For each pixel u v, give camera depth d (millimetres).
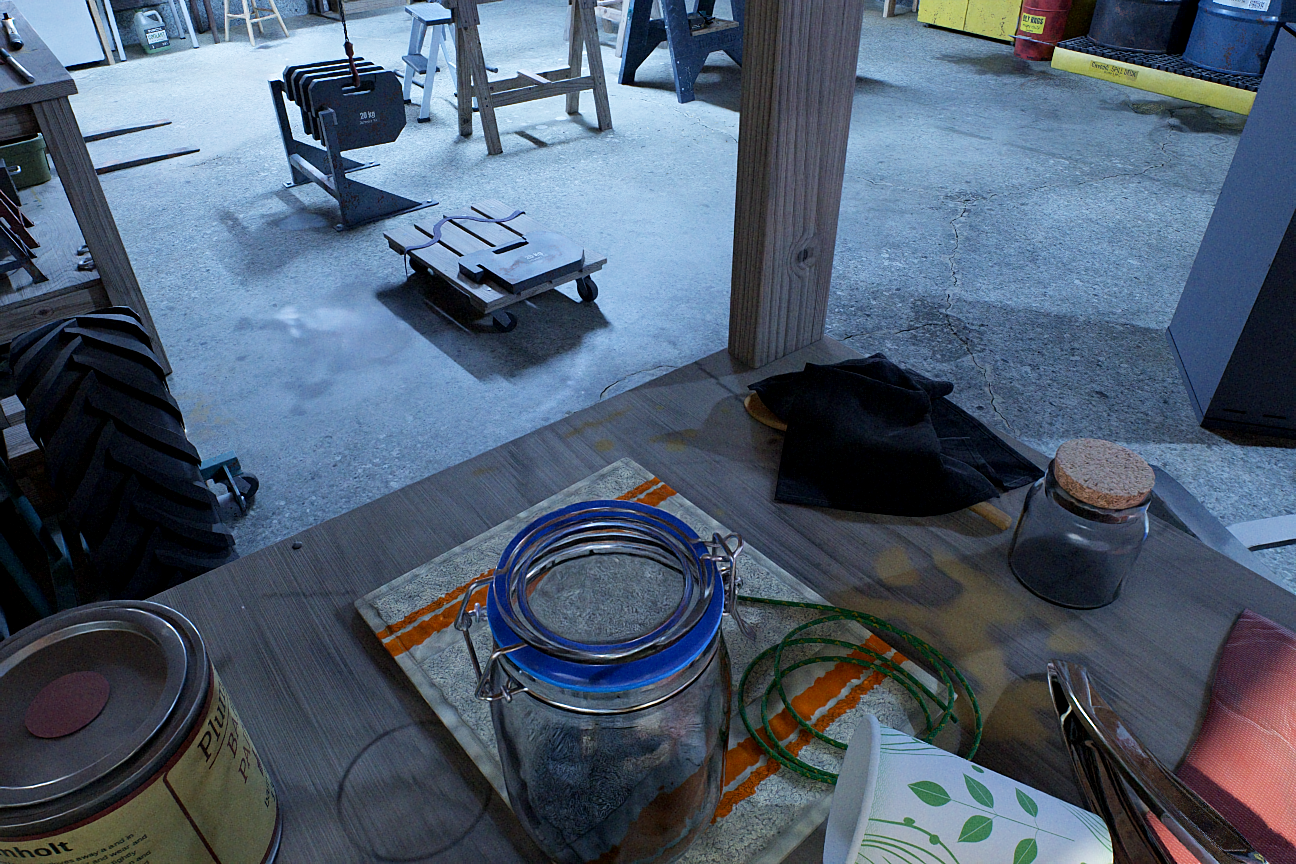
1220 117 4494
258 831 403
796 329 768
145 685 358
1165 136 4249
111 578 1442
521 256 2807
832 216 723
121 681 360
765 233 684
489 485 645
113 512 1398
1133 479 500
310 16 6900
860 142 4200
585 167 3982
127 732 340
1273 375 2202
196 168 4105
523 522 606
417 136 4392
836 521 607
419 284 3080
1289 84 2074
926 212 3513
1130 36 4977
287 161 4145
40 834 312
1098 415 2384
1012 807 369
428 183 3863
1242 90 4491
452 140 4328
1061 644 517
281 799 446
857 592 554
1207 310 2408
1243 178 2283
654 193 3715
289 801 445
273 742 473
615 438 688
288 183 3872
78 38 5653
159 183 3959
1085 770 445
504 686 329
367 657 519
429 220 3143
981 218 3459
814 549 586
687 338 2749
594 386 2541
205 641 530
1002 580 560
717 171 3912
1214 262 2406
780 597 546
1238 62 4585
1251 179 2230
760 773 449
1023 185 3737
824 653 510
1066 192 3670
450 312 2912
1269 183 2118
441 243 3008
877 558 578
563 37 5997
